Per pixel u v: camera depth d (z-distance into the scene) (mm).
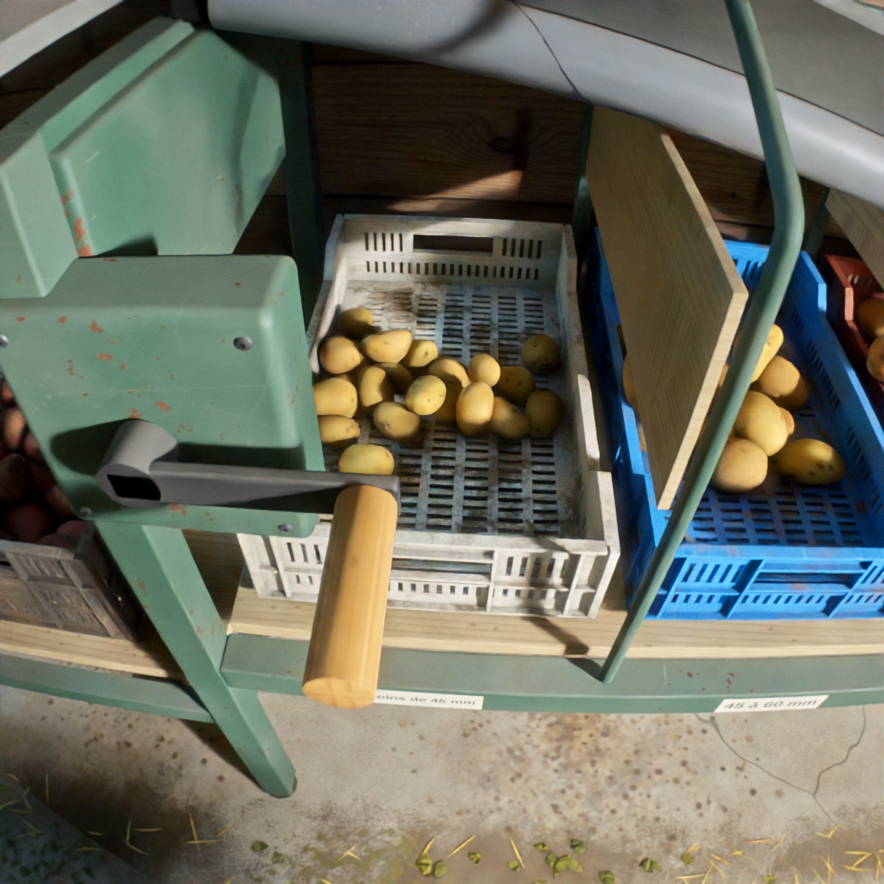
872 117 415
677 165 452
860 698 589
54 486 797
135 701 710
